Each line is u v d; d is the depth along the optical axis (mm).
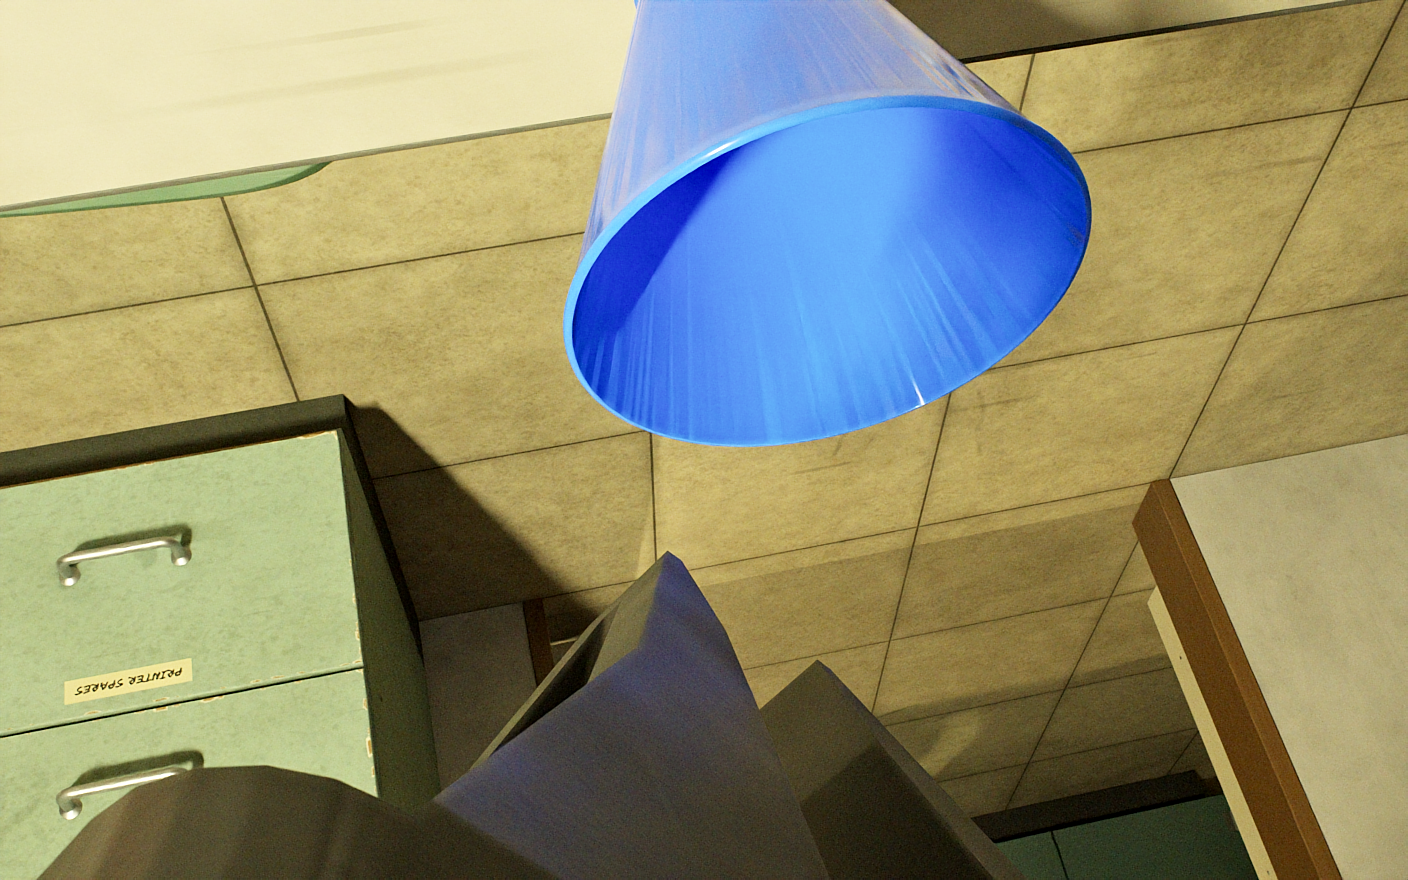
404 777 1715
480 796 51
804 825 79
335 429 1711
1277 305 2076
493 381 1840
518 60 426
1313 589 2337
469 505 2058
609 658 96
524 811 53
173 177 434
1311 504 2414
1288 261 1993
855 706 125
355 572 1619
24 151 415
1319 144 1802
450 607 2280
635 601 114
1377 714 2233
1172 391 2207
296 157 438
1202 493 2422
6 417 1703
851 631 2657
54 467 1741
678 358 328
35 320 1585
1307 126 1769
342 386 1786
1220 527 2391
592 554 2240
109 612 1572
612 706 73
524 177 1565
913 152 332
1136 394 2193
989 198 318
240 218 1527
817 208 345
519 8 411
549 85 436
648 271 327
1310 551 2371
